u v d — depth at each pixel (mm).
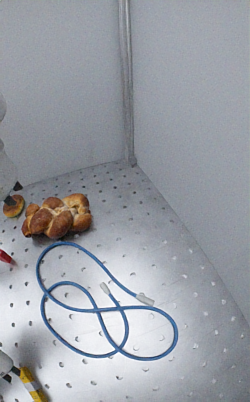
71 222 380
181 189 387
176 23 158
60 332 234
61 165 588
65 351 206
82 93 430
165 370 180
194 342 214
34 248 376
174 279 317
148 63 309
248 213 206
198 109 239
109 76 416
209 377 151
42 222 363
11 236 401
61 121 471
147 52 288
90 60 356
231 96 164
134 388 155
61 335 230
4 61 238
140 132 516
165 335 233
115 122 548
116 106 504
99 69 388
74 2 173
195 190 332
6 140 423
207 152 261
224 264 286
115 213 459
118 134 588
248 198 200
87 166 638
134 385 160
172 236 397
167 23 175
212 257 325
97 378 170
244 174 197
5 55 225
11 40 196
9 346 185
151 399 133
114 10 233
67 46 294
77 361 193
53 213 393
